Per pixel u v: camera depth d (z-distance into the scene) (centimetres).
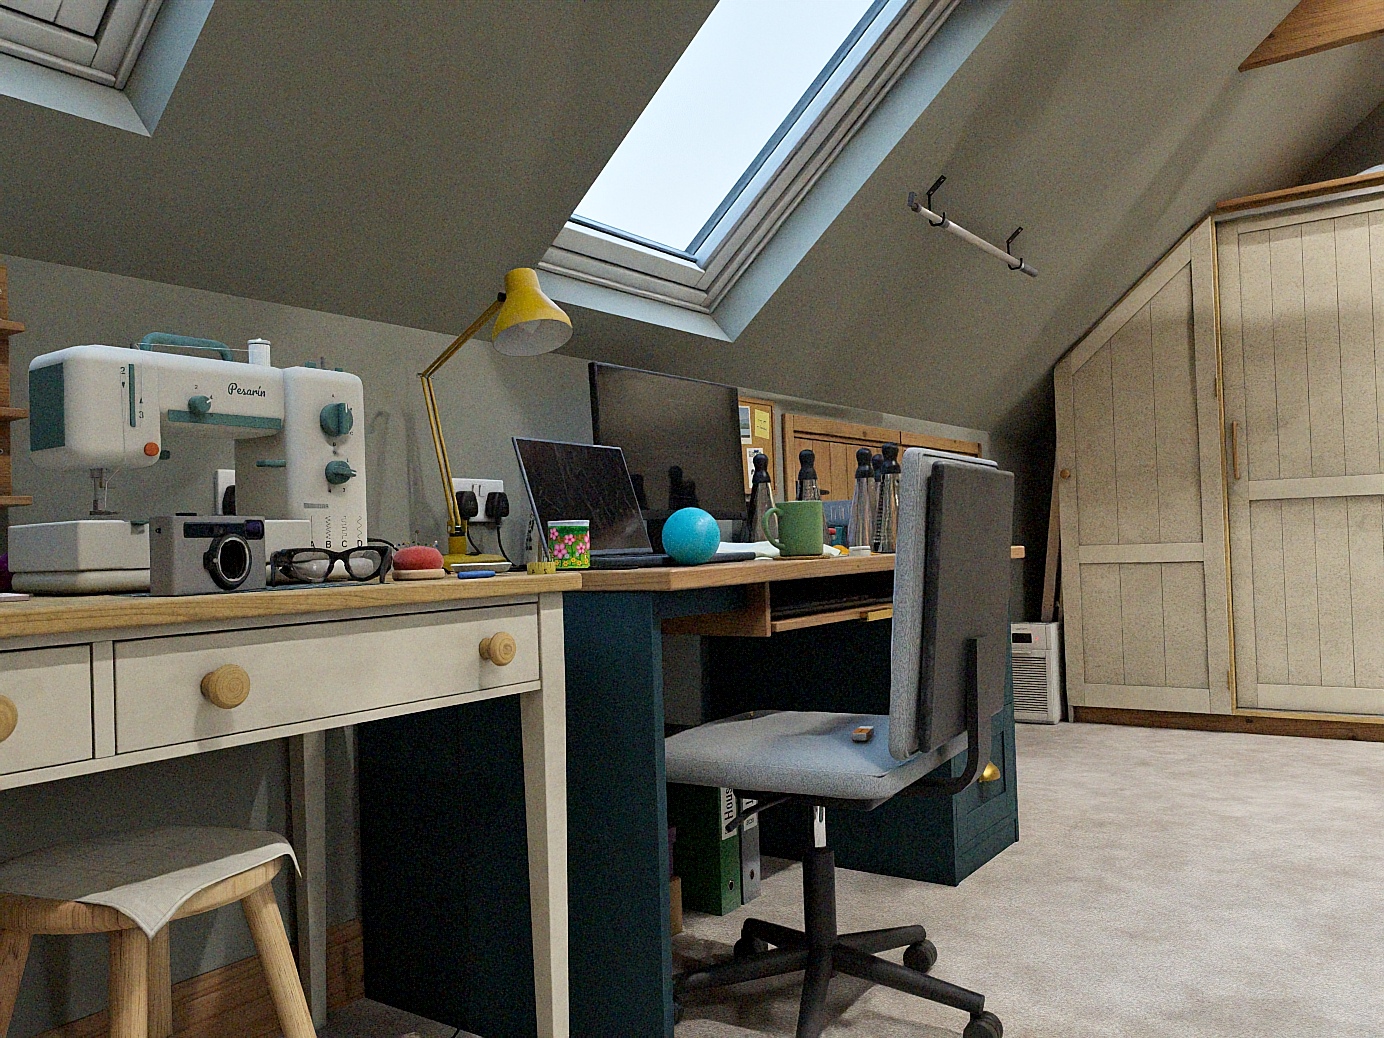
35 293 151.6
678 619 186.9
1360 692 381.1
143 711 101.9
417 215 185.8
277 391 139.8
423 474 207.3
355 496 146.7
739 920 221.8
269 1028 174.6
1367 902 220.0
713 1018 176.6
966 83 250.9
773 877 249.2
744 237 270.2
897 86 253.0
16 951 112.8
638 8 179.1
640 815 153.8
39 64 143.1
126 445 123.2
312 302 187.2
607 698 157.3
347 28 152.2
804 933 181.2
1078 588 431.8
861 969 170.6
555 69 178.9
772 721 190.0
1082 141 306.2
